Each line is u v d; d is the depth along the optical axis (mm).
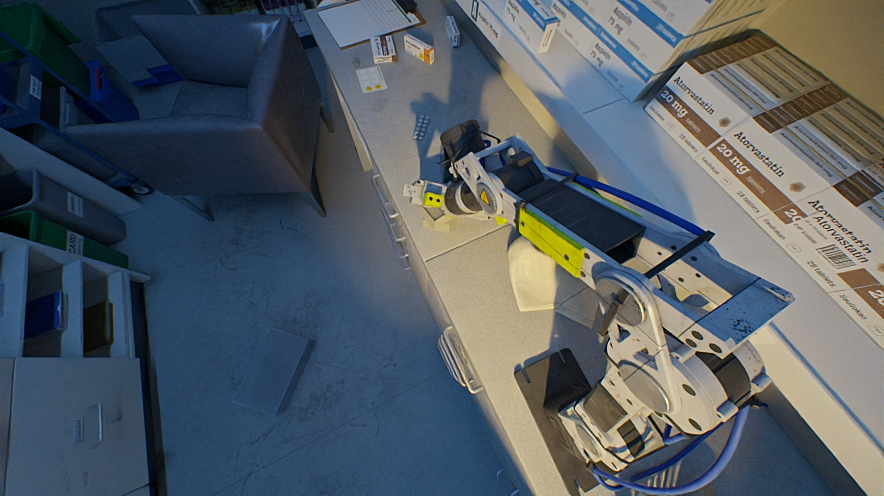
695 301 239
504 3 482
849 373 267
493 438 1007
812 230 287
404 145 770
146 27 1263
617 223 253
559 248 262
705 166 352
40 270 1167
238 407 1299
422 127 797
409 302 1513
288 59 1253
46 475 836
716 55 336
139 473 1068
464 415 1318
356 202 1742
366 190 1778
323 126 1969
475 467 1242
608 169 373
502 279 631
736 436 244
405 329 1459
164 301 1471
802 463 515
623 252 270
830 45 324
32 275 1171
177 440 1242
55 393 932
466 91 860
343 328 1450
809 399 269
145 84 1945
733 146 319
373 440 1267
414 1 1032
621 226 249
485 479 1226
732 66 329
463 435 1287
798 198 288
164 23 1256
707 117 331
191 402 1300
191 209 1524
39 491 810
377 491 1198
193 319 1442
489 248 660
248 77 1383
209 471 1204
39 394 894
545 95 423
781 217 306
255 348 1399
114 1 1884
